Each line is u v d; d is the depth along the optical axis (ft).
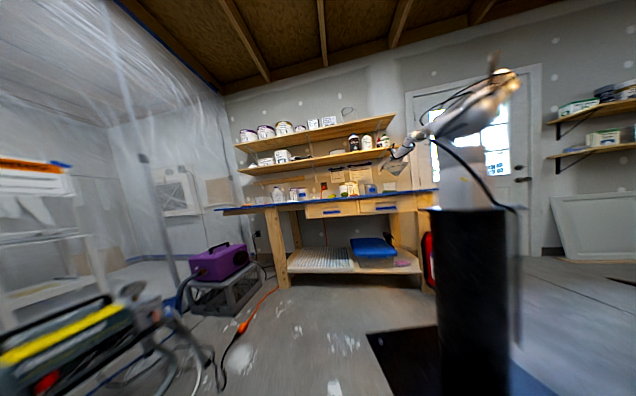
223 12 3.337
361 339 2.118
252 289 3.409
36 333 1.221
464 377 1.270
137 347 2.324
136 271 5.725
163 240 2.917
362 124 3.932
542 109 3.643
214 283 2.837
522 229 4.040
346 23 3.756
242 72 4.835
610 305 2.306
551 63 3.506
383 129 4.334
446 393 1.449
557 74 3.511
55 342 1.125
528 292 2.738
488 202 1.087
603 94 3.177
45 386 1.035
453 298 1.233
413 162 4.283
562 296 2.570
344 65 4.339
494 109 0.973
